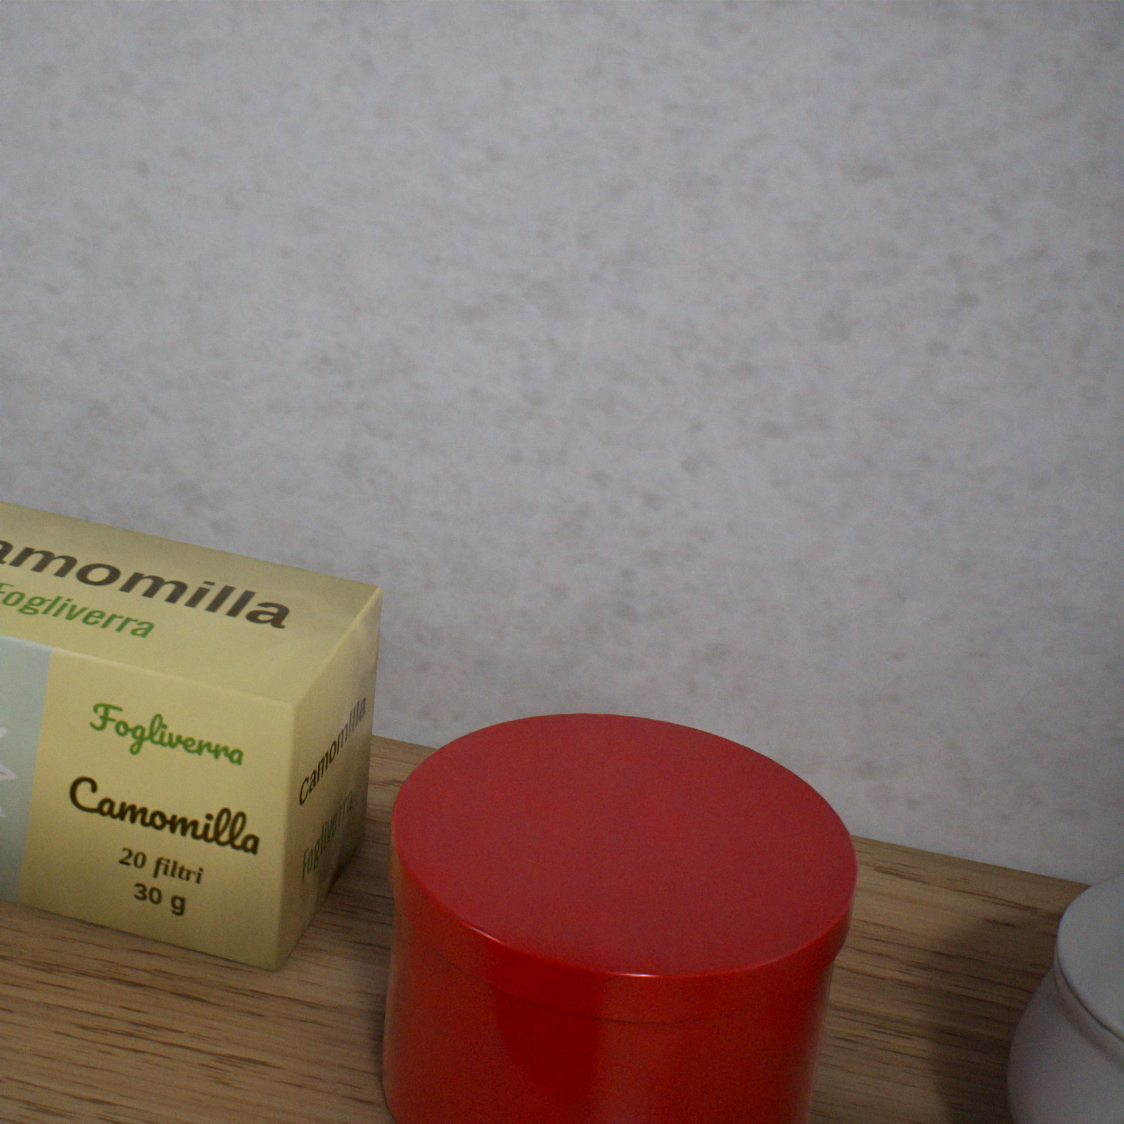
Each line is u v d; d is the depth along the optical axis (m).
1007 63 0.708
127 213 0.788
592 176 0.748
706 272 0.749
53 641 0.709
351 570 0.811
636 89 0.736
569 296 0.762
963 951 0.748
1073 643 0.760
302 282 0.782
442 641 0.811
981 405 0.742
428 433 0.788
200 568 0.747
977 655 0.768
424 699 0.820
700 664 0.792
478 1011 0.634
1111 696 0.762
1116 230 0.716
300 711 0.694
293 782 0.700
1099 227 0.717
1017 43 0.705
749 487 0.768
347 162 0.765
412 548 0.803
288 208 0.775
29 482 0.829
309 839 0.723
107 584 0.736
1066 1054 0.625
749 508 0.771
